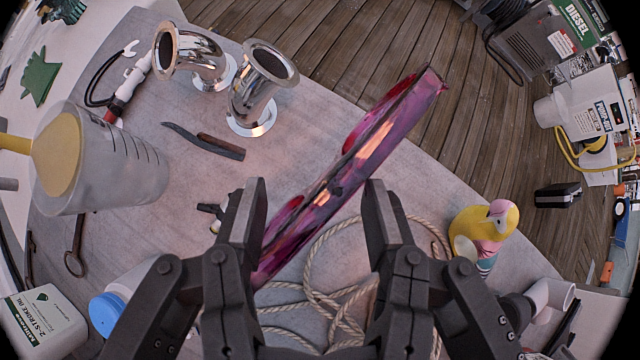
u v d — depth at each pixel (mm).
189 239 218
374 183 97
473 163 1236
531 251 265
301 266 228
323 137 240
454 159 1220
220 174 227
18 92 248
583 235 1416
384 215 84
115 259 205
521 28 1040
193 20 1124
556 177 1359
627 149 748
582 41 601
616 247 1453
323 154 239
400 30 1254
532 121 1353
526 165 1303
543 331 265
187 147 225
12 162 241
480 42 1344
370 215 95
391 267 70
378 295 77
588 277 1437
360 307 231
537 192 1241
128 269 207
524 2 872
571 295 181
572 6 457
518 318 190
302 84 242
